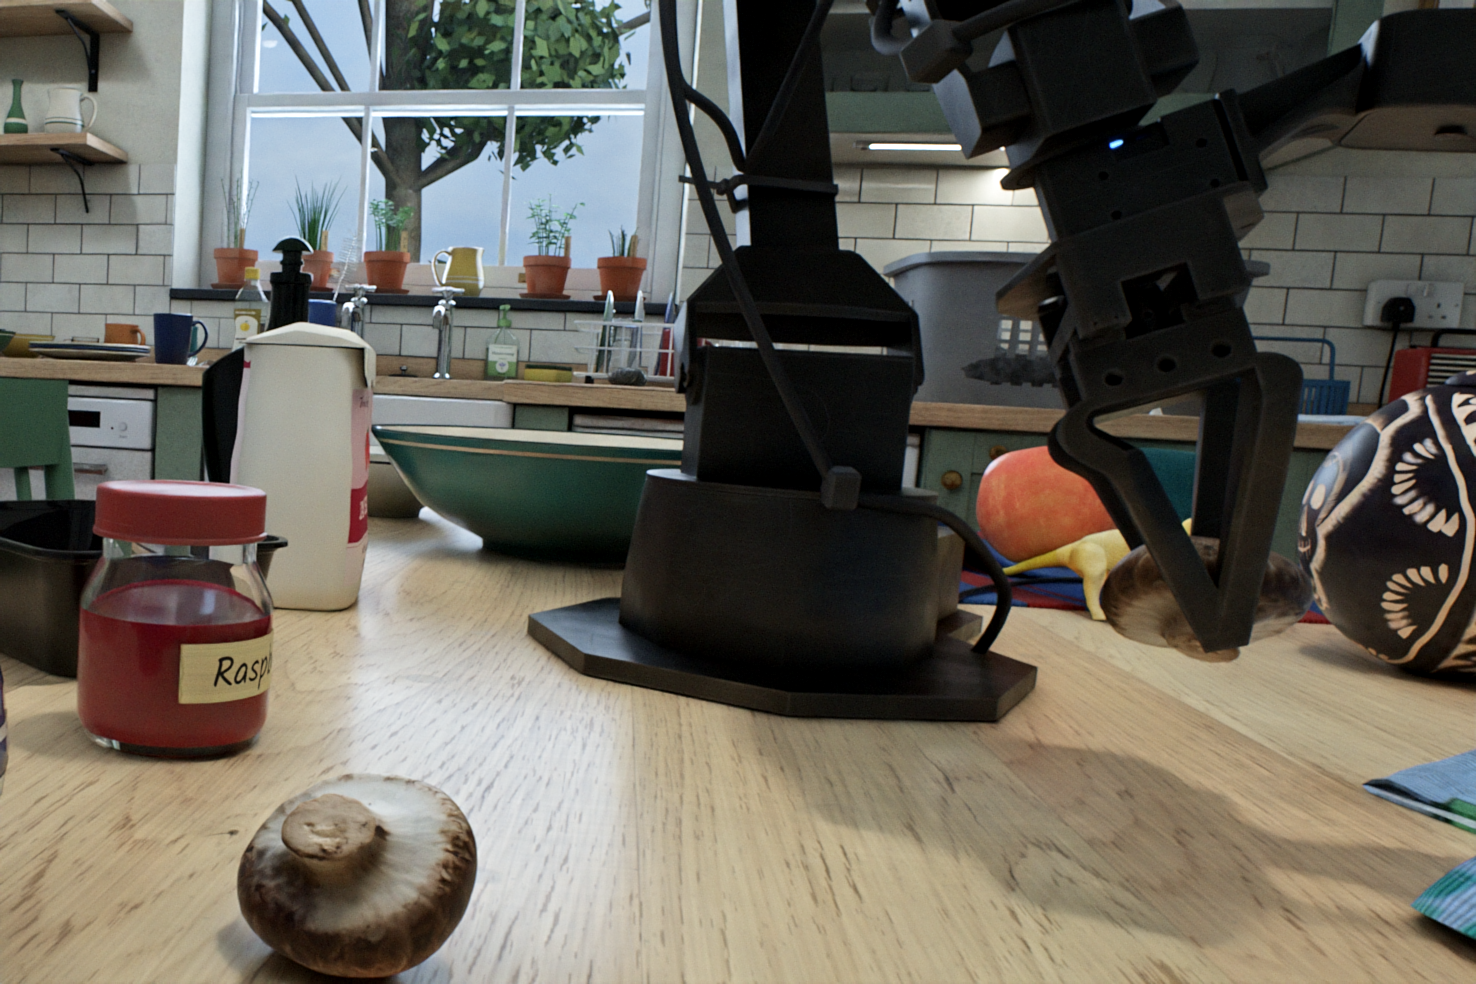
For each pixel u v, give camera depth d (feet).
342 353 2.022
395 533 3.236
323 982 0.784
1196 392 1.214
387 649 1.800
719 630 1.685
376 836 0.777
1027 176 1.187
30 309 10.411
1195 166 1.087
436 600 2.238
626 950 0.848
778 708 1.512
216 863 0.972
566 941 0.859
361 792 0.842
